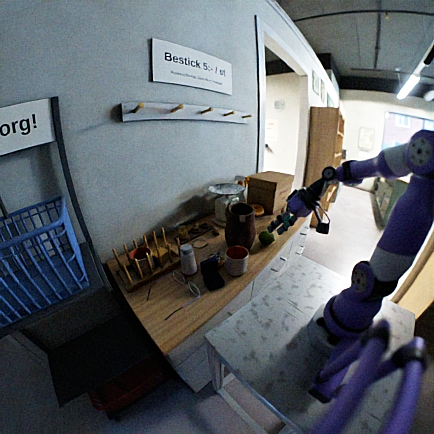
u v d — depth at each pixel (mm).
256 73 961
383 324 98
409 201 148
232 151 1021
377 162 208
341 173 318
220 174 1004
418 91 2070
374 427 95
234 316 407
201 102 750
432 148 101
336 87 3222
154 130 638
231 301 512
